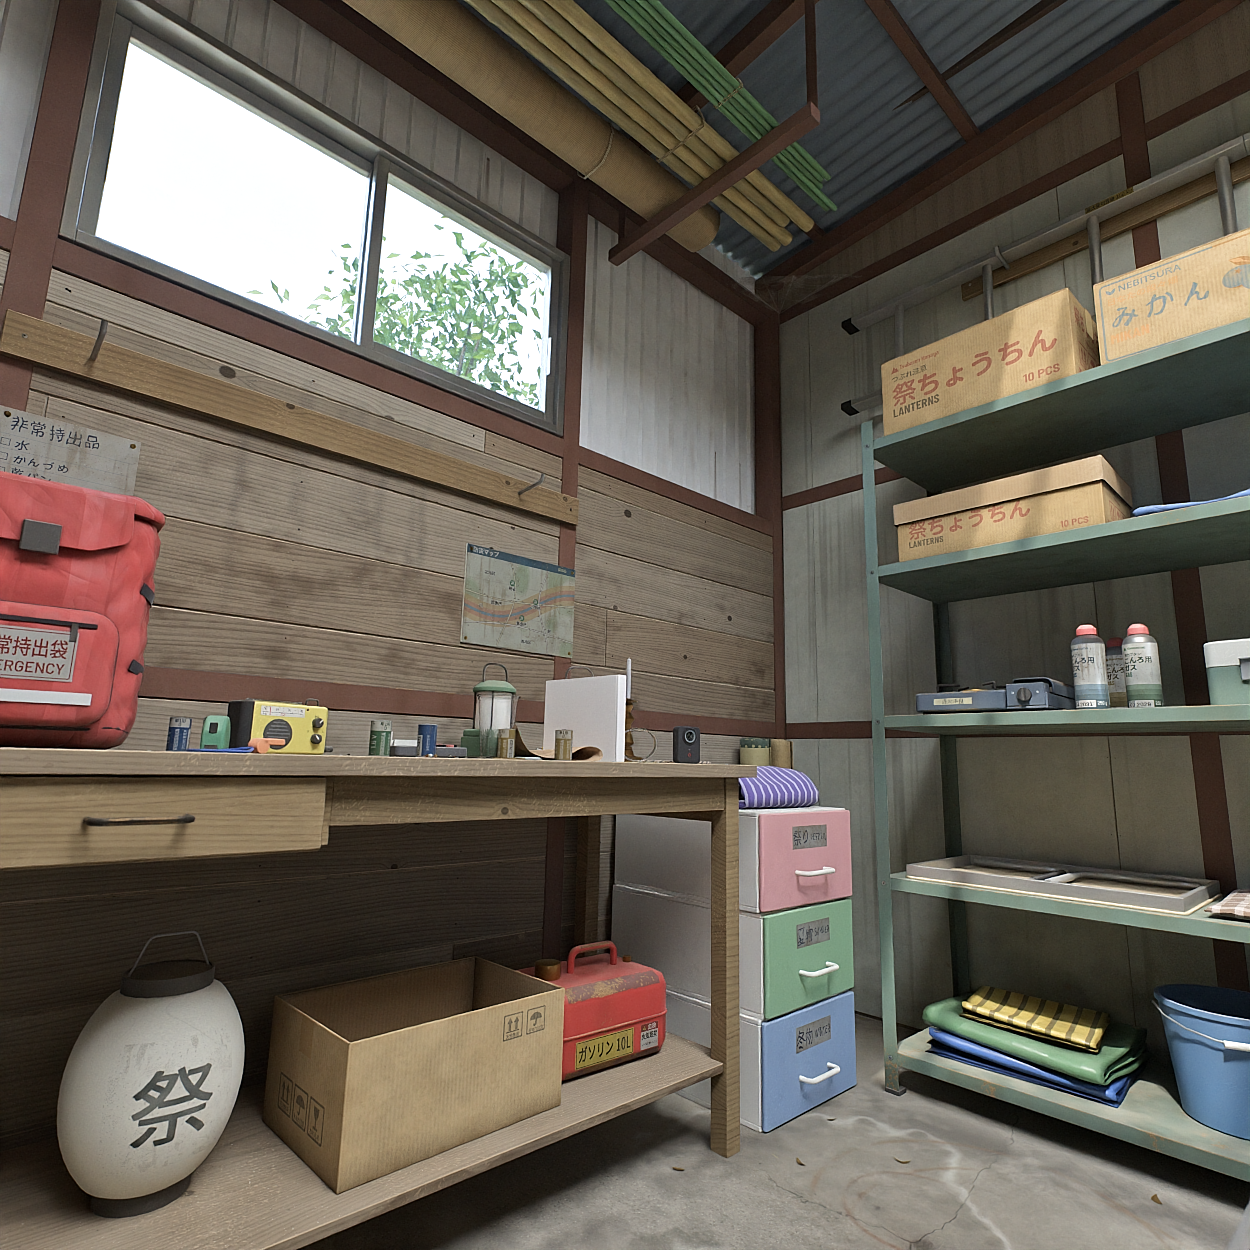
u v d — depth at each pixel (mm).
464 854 1794
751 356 3074
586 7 2074
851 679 2592
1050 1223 1317
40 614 1019
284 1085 1215
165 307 1477
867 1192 1400
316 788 1018
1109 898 1578
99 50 1452
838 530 2717
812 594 2761
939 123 2478
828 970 1773
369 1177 1085
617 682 1511
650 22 1637
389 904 1653
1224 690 1522
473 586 1893
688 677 2430
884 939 1894
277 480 1592
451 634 1839
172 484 1452
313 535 1632
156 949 1346
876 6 2057
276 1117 1219
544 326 2290
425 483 1838
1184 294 1632
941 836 2288
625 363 2530
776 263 3102
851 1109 1739
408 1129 1135
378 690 1690
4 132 1410
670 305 2744
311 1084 1149
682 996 1827
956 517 1946
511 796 1260
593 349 2424
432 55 1733
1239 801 1782
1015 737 2172
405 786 1131
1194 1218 1342
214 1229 970
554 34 1684
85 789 842
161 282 1478
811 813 1865
